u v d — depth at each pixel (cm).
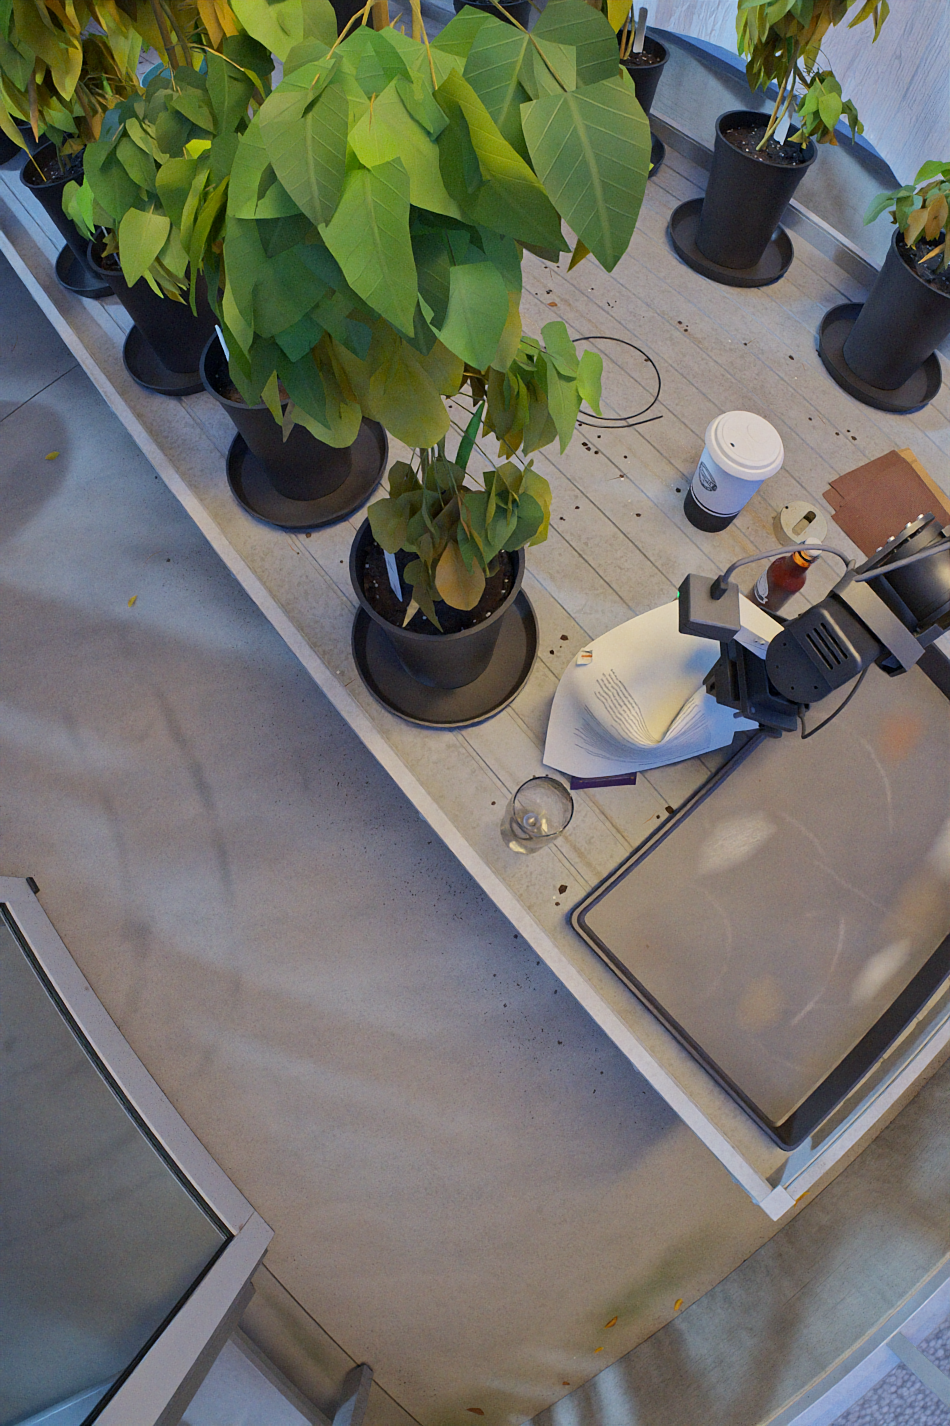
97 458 184.6
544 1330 124.0
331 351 30.1
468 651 71.5
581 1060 142.0
